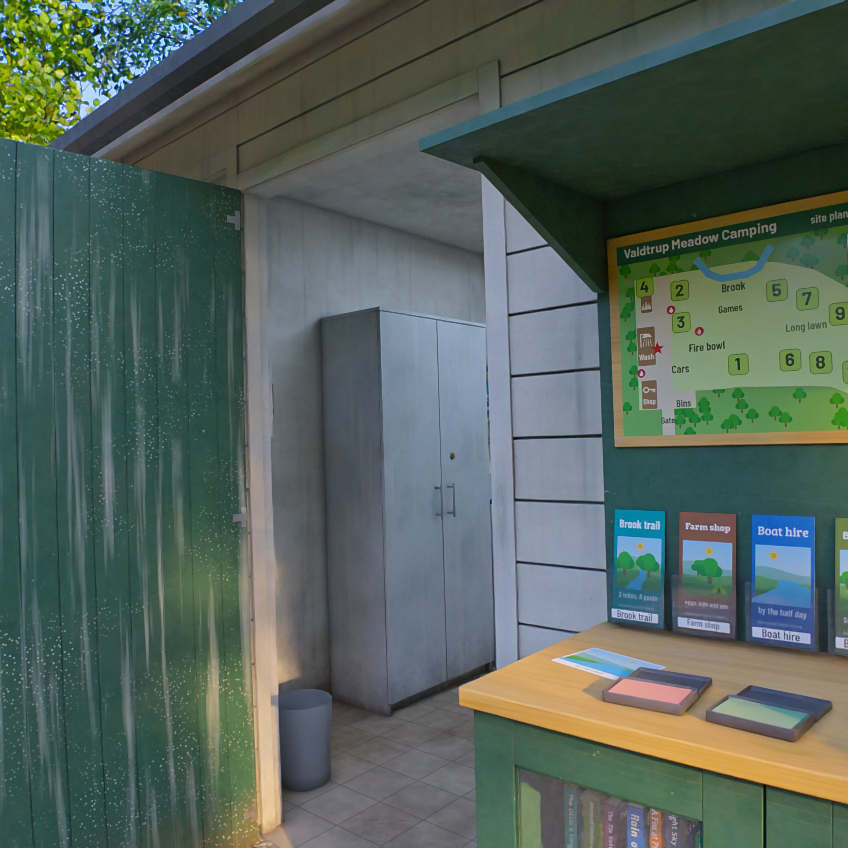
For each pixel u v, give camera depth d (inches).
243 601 86.21
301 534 133.28
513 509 63.33
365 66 75.54
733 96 36.31
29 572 70.16
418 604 133.17
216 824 82.53
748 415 47.84
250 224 90.70
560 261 60.42
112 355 76.59
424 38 70.14
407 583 131.12
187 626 81.26
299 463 133.54
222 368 85.43
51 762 70.66
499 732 40.69
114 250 77.04
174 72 70.73
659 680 41.00
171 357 81.14
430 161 117.74
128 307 77.93
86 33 516.34
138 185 79.03
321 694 107.59
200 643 82.24
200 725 81.79
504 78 64.07
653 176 49.43
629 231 53.68
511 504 63.41
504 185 45.03
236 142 90.79
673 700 36.71
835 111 38.84
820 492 45.22
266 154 86.82
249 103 89.01
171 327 81.24
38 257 71.70
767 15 29.19
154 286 80.01
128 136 86.95
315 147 80.34
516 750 39.94
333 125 78.93
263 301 92.46
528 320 62.52
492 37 64.89
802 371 45.61
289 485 131.60
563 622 60.38
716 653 46.03
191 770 80.78
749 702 35.91
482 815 41.47
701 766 32.37
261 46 69.05
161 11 530.49
